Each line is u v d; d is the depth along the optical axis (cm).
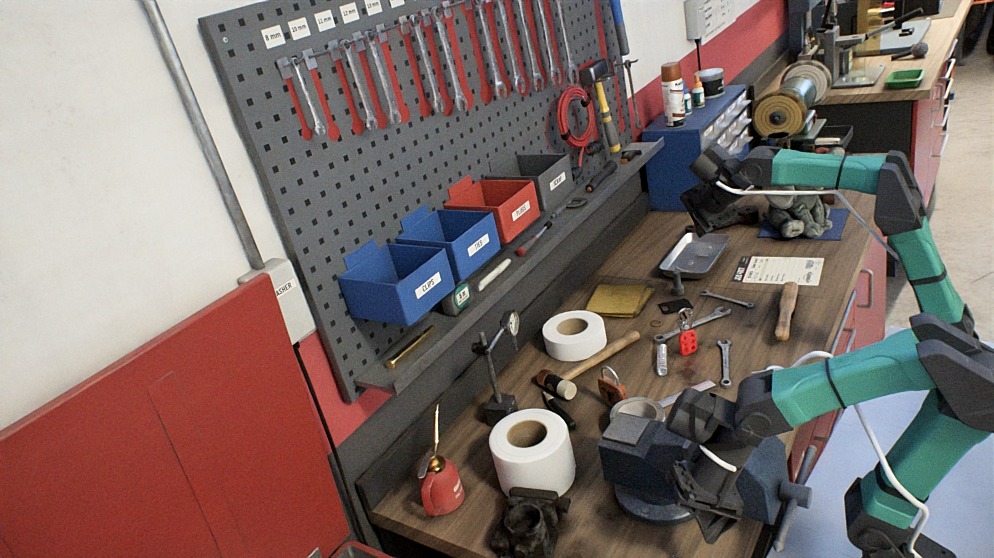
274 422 114.5
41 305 93.6
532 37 175.6
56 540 88.7
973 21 580.6
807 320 168.5
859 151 318.7
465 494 141.2
